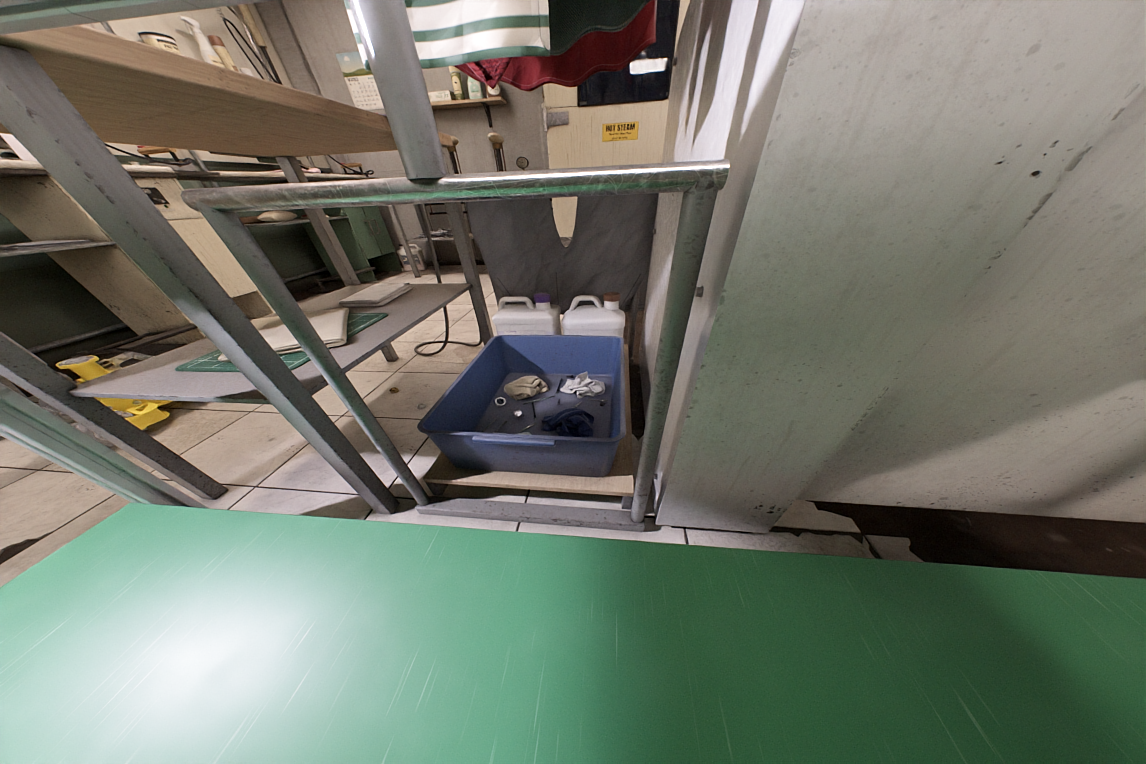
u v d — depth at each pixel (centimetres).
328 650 36.5
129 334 174.3
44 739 31.2
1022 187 24.4
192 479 76.6
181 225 150.8
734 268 30.8
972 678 32.3
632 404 110.6
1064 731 29.0
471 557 45.1
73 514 79.3
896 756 28.1
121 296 150.6
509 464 68.7
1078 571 59.4
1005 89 21.2
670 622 37.4
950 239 27.2
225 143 71.2
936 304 31.0
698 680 33.0
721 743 29.2
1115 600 37.5
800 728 29.8
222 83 38.7
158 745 30.5
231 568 45.1
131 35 169.8
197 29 187.6
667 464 57.5
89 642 38.1
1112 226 28.4
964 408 43.4
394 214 258.6
